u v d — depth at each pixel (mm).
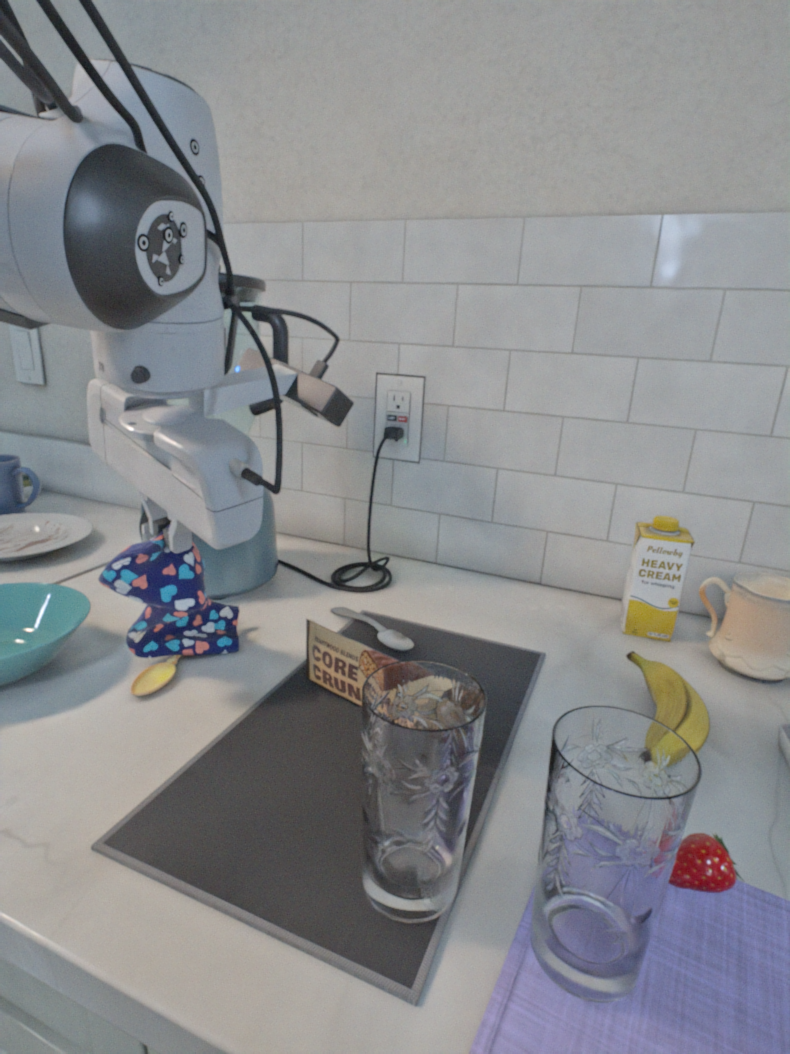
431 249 751
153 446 446
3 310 307
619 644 661
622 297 683
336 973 304
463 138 706
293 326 855
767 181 608
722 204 627
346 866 361
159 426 439
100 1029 376
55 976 315
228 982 297
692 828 409
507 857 378
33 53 188
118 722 485
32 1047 424
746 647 591
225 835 378
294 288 838
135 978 296
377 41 714
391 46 710
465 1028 282
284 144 792
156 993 290
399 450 841
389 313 795
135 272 292
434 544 861
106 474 1054
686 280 654
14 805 397
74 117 241
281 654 601
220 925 325
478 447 796
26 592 609
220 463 399
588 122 654
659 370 688
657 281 665
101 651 588
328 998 292
